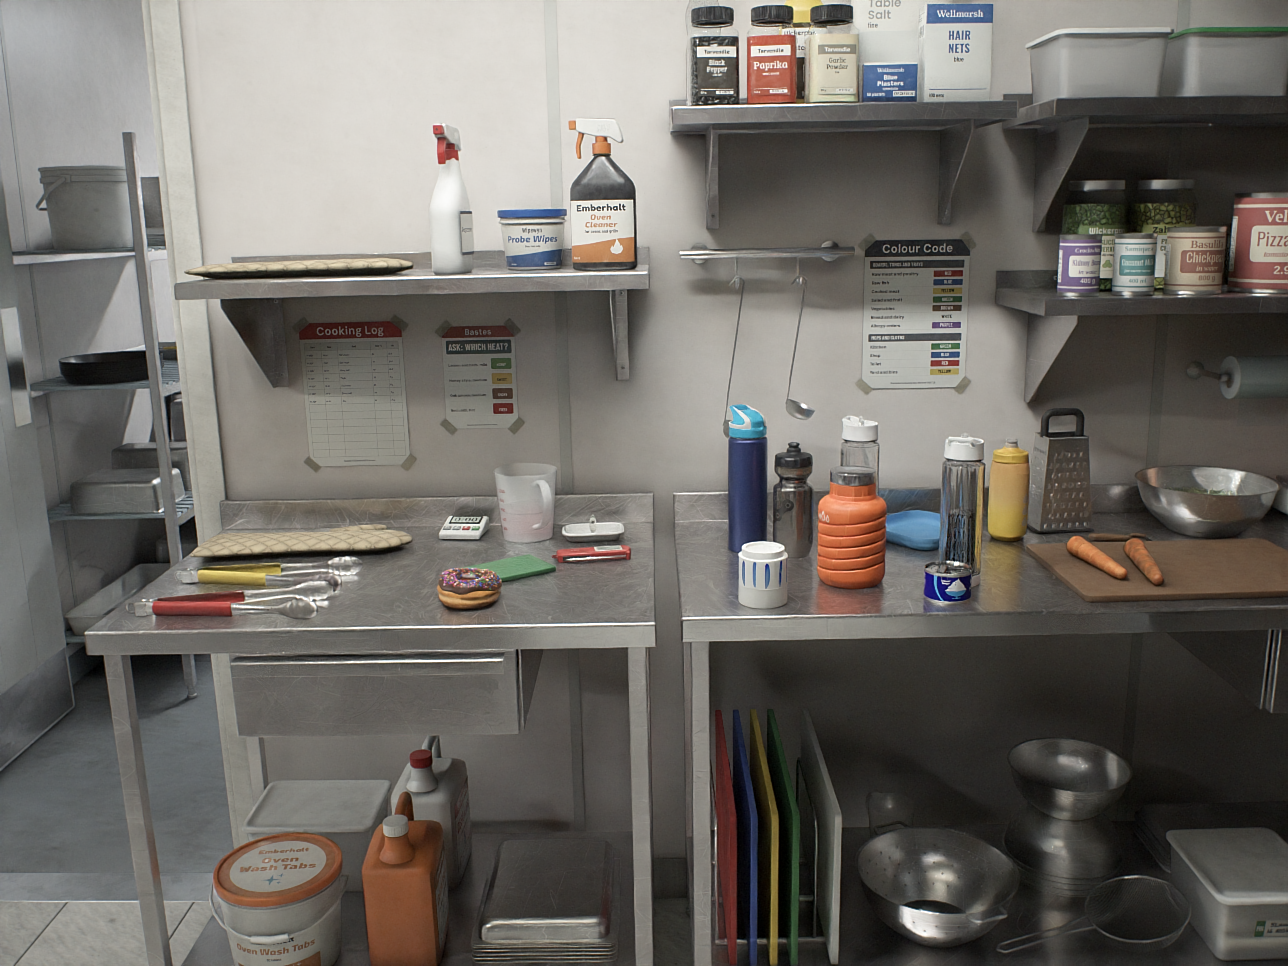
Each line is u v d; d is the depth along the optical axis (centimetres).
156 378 353.3
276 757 254.7
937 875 225.8
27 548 343.9
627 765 254.4
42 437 374.8
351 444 238.4
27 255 348.8
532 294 231.4
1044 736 252.2
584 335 233.2
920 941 206.6
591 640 179.0
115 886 269.2
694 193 226.7
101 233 351.9
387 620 181.7
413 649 179.5
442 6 219.2
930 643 247.5
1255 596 182.5
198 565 213.3
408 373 235.2
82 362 357.6
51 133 382.6
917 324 232.0
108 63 424.3
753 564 182.3
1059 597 185.5
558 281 201.2
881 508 190.2
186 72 222.2
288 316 232.7
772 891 199.2
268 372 230.3
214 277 211.2
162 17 218.6
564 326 232.7
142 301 348.0
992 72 221.2
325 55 221.3
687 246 229.1
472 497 236.3
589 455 238.8
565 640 179.0
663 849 259.0
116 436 427.6
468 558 214.3
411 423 237.5
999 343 232.9
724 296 231.2
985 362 233.8
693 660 183.9
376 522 237.5
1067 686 249.6
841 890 227.9
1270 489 219.2
